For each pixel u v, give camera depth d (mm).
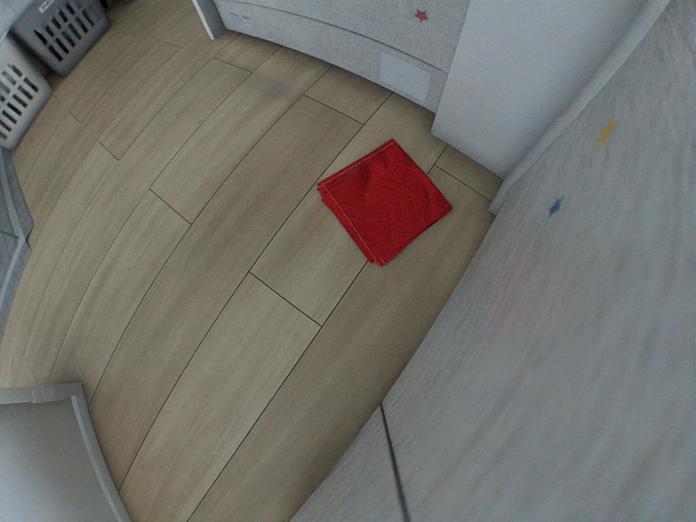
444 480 103
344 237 468
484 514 69
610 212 101
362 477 195
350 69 513
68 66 606
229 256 466
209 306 450
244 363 432
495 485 75
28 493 175
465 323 223
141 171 507
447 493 94
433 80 427
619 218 92
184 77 557
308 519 231
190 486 389
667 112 73
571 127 220
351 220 469
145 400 419
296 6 413
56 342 438
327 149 501
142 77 569
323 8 394
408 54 409
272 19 475
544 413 78
